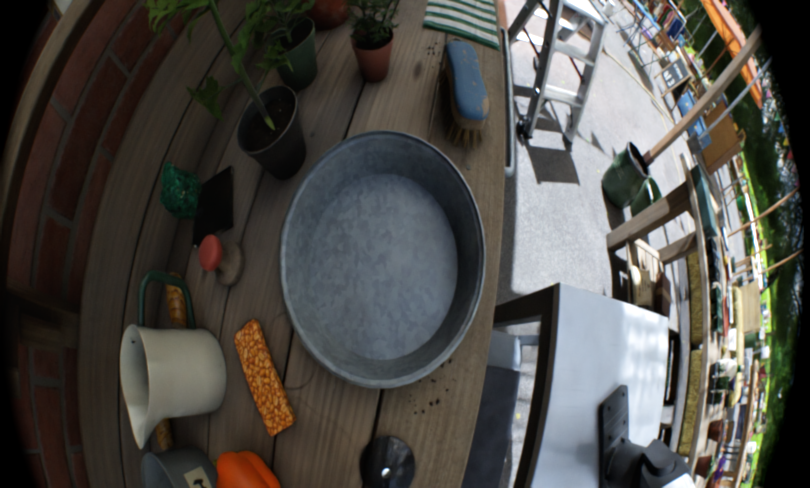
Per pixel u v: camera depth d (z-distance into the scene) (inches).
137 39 5.66
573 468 8.24
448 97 13.82
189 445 9.07
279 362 10.52
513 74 58.64
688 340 39.99
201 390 8.15
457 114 11.35
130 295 8.10
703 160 64.19
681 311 42.64
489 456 27.67
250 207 12.33
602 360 9.42
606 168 52.78
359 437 9.86
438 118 13.42
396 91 13.88
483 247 9.47
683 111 66.17
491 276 11.45
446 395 10.29
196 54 9.57
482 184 12.50
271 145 9.38
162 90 7.92
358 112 13.51
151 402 5.01
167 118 9.03
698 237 16.84
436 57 14.70
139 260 8.77
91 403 3.89
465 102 10.73
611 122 57.56
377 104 13.64
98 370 4.97
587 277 45.78
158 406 5.40
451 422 10.01
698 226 16.83
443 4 16.43
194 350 8.37
